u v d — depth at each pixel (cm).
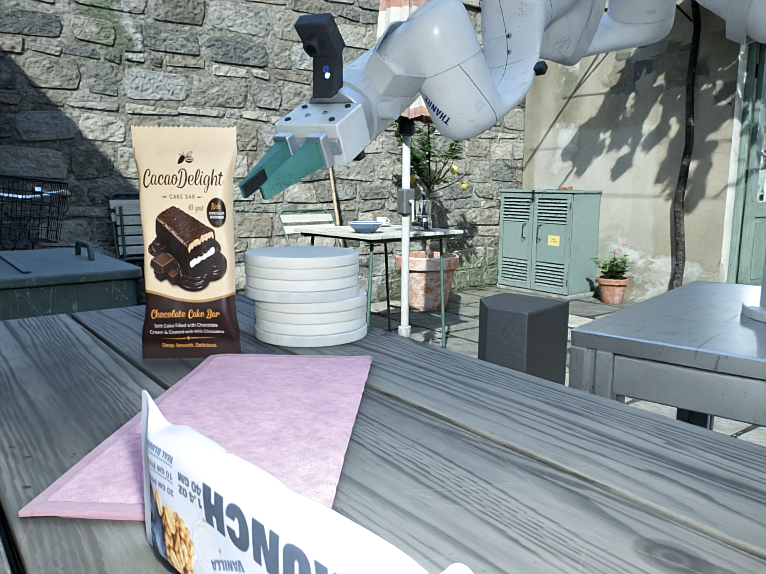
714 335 55.9
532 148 612.2
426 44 62.2
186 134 47.2
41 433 35.1
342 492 28.6
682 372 52.6
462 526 25.8
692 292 78.1
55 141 373.2
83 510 25.9
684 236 496.7
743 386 49.7
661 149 510.3
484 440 34.4
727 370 50.1
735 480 30.0
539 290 568.6
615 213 548.2
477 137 580.4
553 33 80.9
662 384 53.7
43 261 146.6
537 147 607.4
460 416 38.0
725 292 78.3
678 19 487.9
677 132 498.7
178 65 409.4
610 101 542.0
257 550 16.9
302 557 15.3
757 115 470.1
